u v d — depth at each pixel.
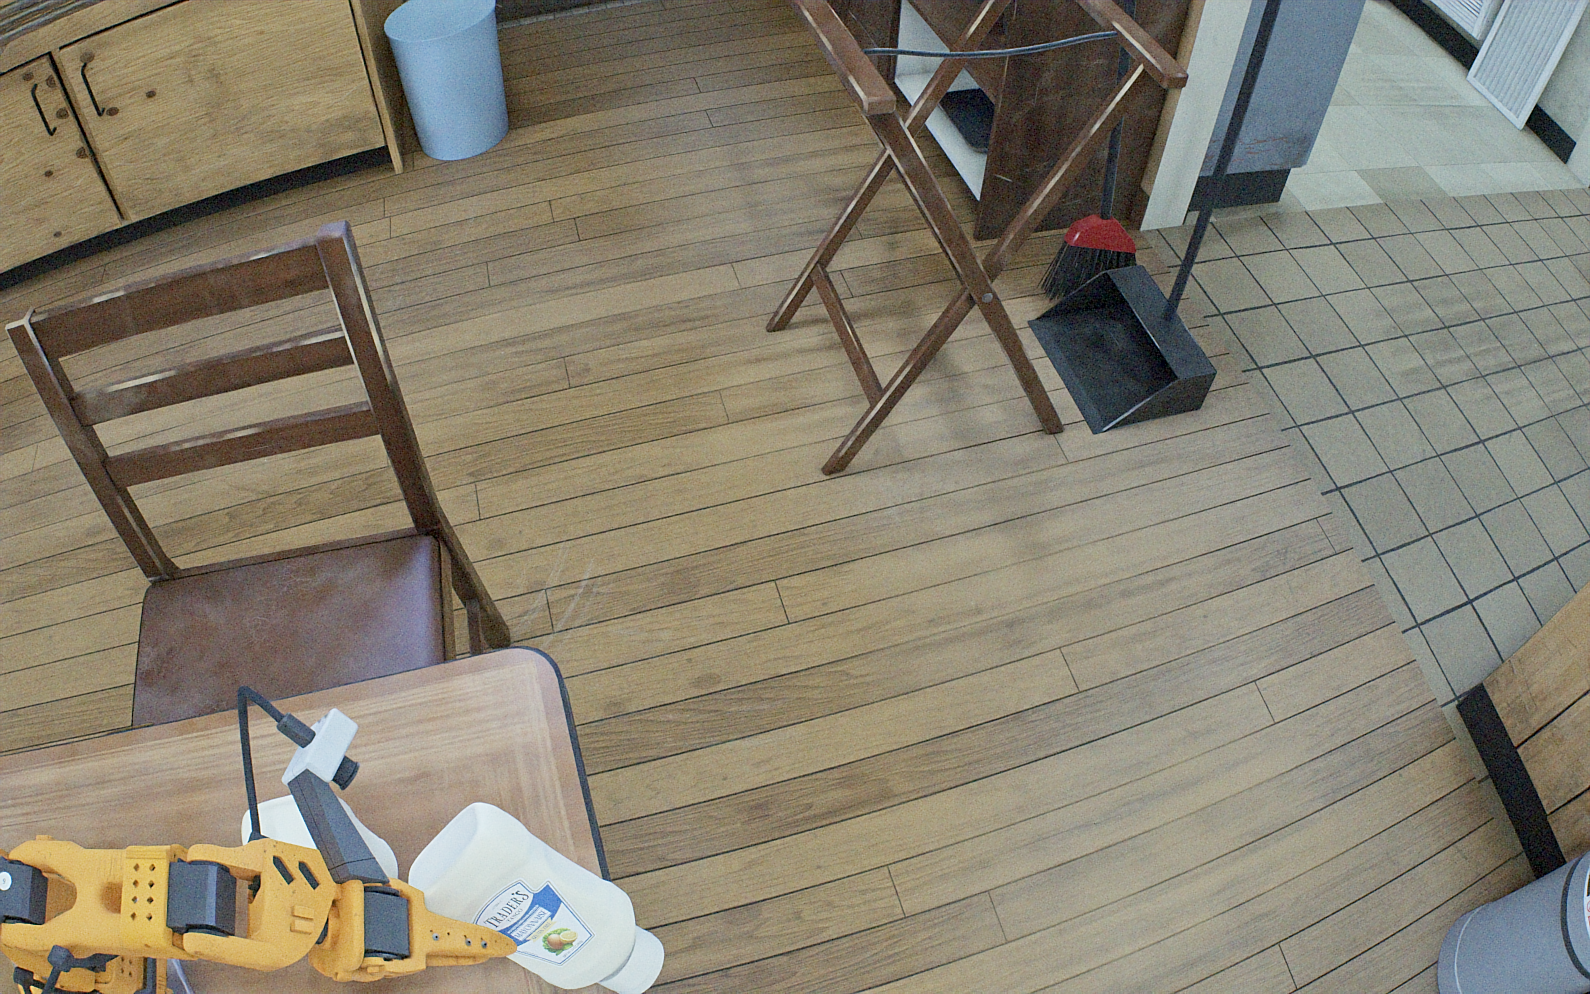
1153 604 1.648
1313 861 1.379
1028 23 1.716
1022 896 1.372
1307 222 2.262
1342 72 2.752
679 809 1.450
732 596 1.655
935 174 2.293
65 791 0.671
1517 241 2.305
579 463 1.805
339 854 0.435
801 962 1.321
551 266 2.101
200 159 2.045
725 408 1.879
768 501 1.762
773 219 2.187
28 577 1.641
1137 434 1.856
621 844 1.417
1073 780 1.474
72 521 1.719
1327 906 1.334
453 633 1.199
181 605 1.112
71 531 1.705
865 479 1.790
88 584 1.638
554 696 0.743
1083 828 1.429
